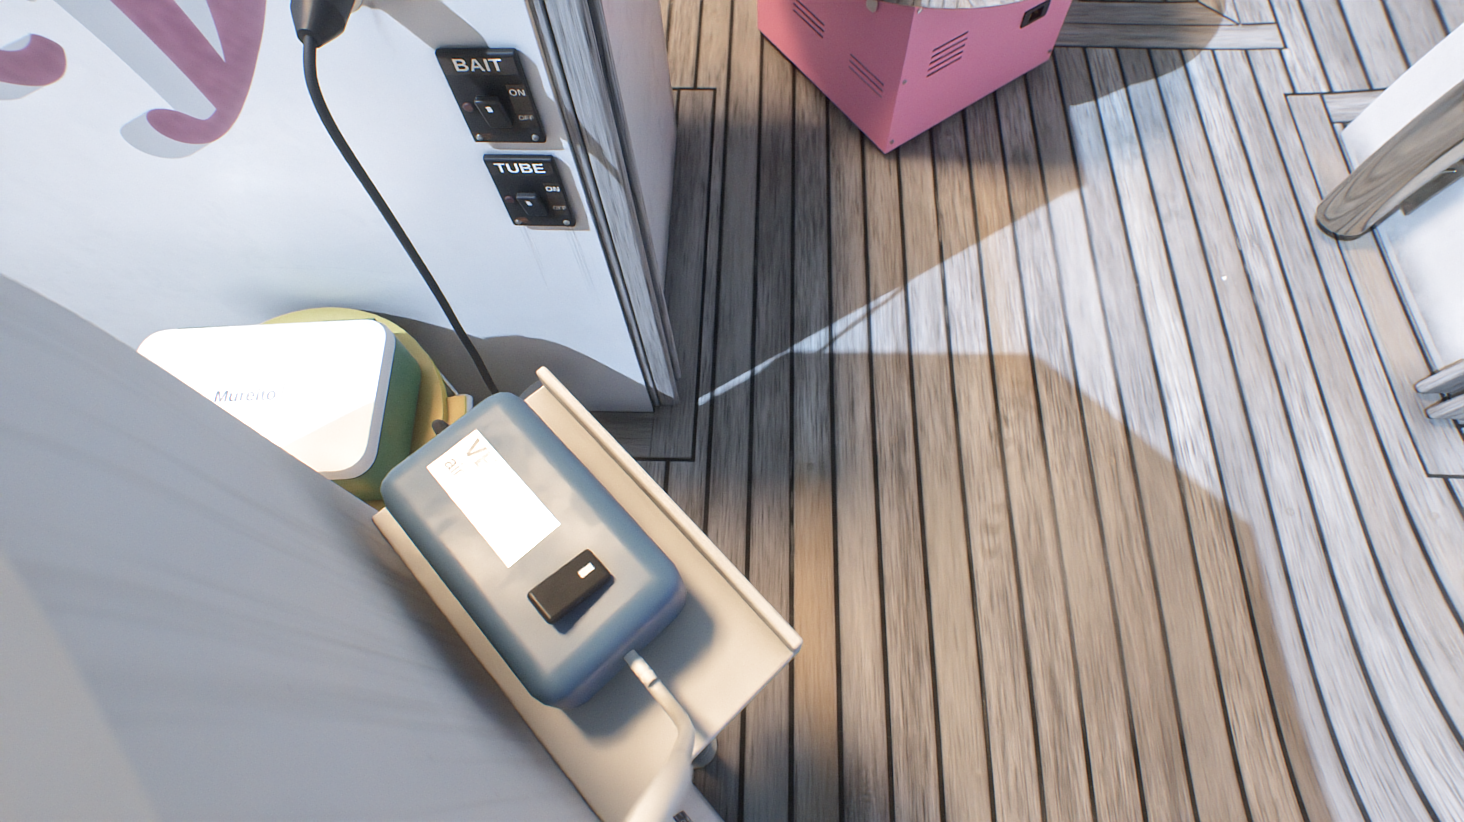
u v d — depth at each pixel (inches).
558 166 21.92
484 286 27.71
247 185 23.03
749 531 34.79
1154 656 32.14
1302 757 30.41
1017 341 38.56
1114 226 41.34
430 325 30.40
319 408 23.86
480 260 26.25
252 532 8.66
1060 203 42.06
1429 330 37.66
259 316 30.17
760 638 13.83
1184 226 41.24
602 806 12.77
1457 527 34.14
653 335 30.74
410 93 19.63
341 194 23.32
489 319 29.82
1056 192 42.38
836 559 34.17
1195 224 41.28
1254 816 29.59
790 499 35.38
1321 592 33.04
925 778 30.46
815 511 35.11
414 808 6.93
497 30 17.84
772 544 34.52
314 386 24.19
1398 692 31.39
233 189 23.21
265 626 7.09
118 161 22.27
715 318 39.58
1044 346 38.40
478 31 17.87
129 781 3.85
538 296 28.18
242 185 23.03
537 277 27.06
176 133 21.09
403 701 8.86
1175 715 31.15
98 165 22.49
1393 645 32.11
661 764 13.02
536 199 22.26
